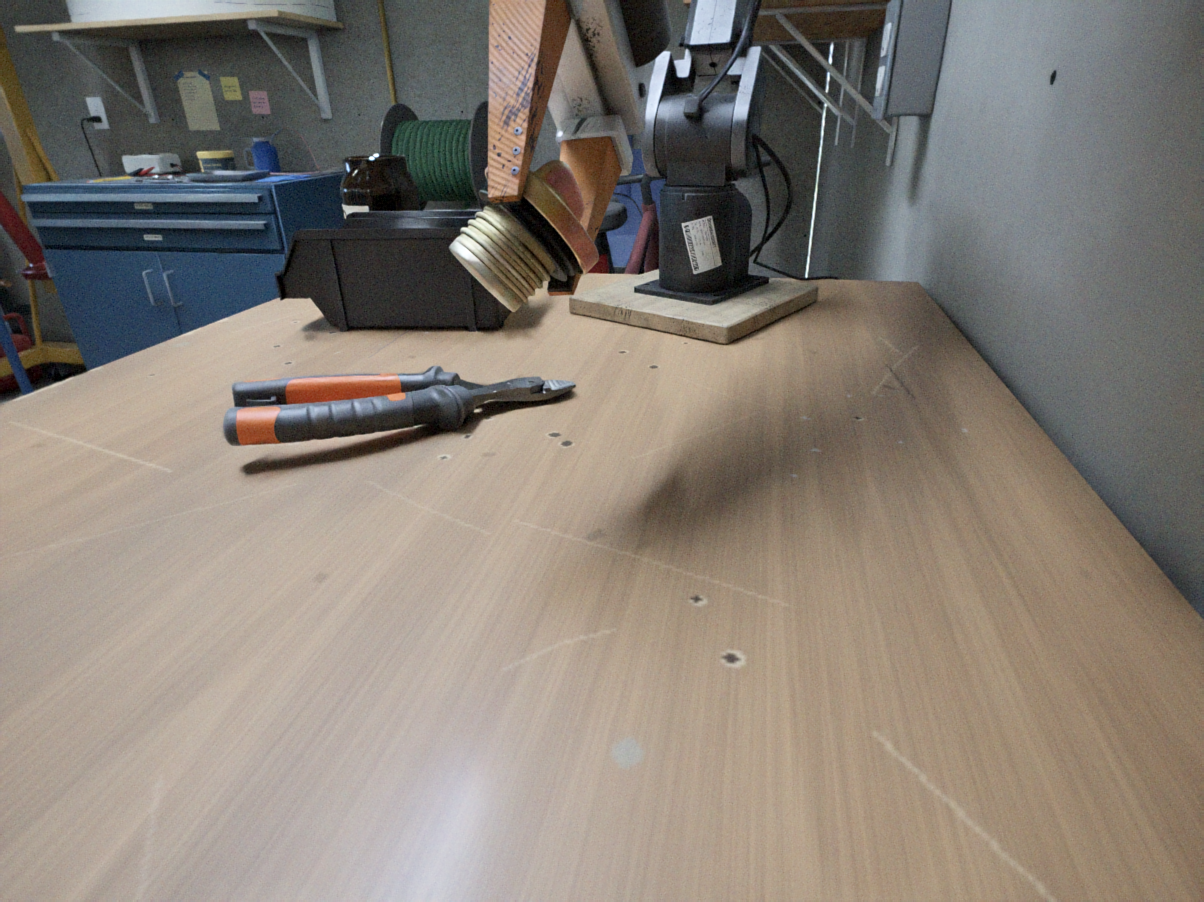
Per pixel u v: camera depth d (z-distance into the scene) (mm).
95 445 370
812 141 2204
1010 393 406
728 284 572
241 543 281
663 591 246
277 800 174
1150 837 160
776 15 889
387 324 554
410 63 2373
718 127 506
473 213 605
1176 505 266
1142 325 299
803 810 168
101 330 2479
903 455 338
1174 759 179
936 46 688
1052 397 382
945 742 185
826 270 1708
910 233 778
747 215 584
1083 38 378
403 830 166
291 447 362
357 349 513
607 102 302
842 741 186
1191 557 255
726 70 501
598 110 300
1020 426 365
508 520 292
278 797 175
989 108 532
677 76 540
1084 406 344
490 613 238
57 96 2724
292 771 182
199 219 2195
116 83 2645
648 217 1750
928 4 675
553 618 235
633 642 223
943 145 663
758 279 605
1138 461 294
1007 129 488
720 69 547
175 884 156
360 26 2356
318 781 179
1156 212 295
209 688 209
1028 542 269
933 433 359
